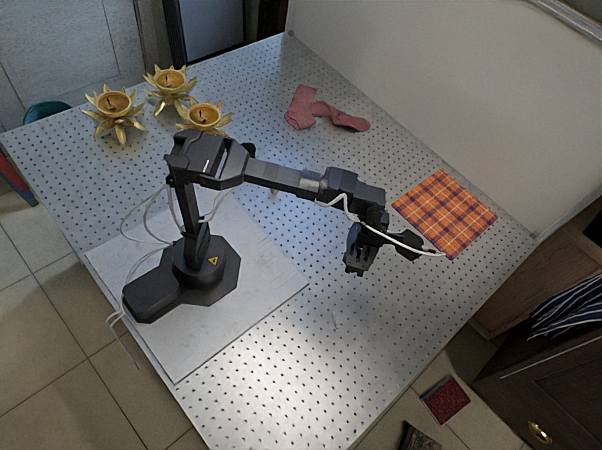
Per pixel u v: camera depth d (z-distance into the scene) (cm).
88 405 156.2
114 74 219.7
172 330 97.2
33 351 163.2
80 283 180.7
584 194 114.8
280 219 120.9
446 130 138.4
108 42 204.9
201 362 94.3
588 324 123.7
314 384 97.2
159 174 122.7
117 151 124.8
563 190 118.7
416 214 129.8
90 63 206.1
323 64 164.1
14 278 177.4
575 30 97.4
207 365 95.7
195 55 225.4
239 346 99.2
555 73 105.1
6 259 181.3
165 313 98.5
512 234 131.9
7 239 186.3
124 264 104.1
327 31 156.2
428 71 132.3
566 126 109.5
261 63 158.3
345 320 107.1
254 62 157.9
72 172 118.3
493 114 123.1
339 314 107.7
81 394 157.8
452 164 143.5
